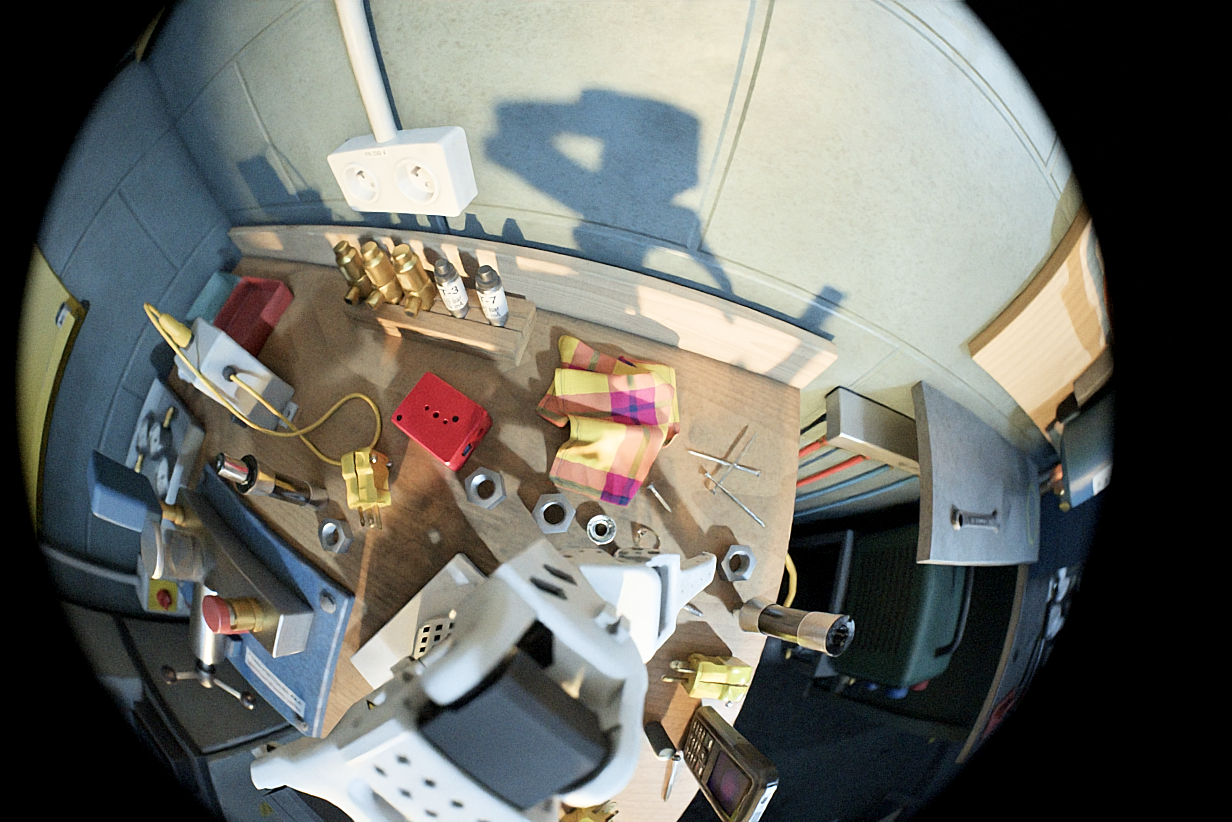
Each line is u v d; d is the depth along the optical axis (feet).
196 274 1.186
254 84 0.484
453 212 0.845
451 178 0.742
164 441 0.851
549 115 0.617
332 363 1.089
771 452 0.934
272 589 0.612
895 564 1.464
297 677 0.552
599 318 1.105
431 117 0.669
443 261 0.854
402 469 0.924
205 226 1.126
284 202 1.087
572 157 0.708
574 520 0.867
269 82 0.498
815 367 0.900
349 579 0.769
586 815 0.391
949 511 0.568
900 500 1.671
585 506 0.883
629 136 0.614
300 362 1.095
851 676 1.295
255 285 1.272
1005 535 0.439
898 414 0.971
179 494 0.632
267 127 0.682
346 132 0.728
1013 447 0.605
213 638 0.444
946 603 0.930
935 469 0.639
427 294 0.987
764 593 0.749
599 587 0.386
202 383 0.612
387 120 0.639
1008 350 0.385
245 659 0.529
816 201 0.555
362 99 0.617
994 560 0.416
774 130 0.468
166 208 0.761
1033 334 0.264
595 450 0.903
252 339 1.062
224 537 0.650
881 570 1.586
